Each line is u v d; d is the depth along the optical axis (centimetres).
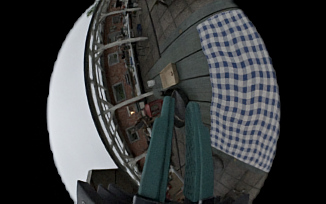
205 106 42.0
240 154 21.8
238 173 58.1
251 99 14.3
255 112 12.9
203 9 21.8
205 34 22.7
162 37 142.6
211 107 37.9
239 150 22.9
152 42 190.2
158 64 75.8
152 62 238.5
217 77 28.6
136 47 357.1
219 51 21.6
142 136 504.3
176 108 72.4
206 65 31.8
